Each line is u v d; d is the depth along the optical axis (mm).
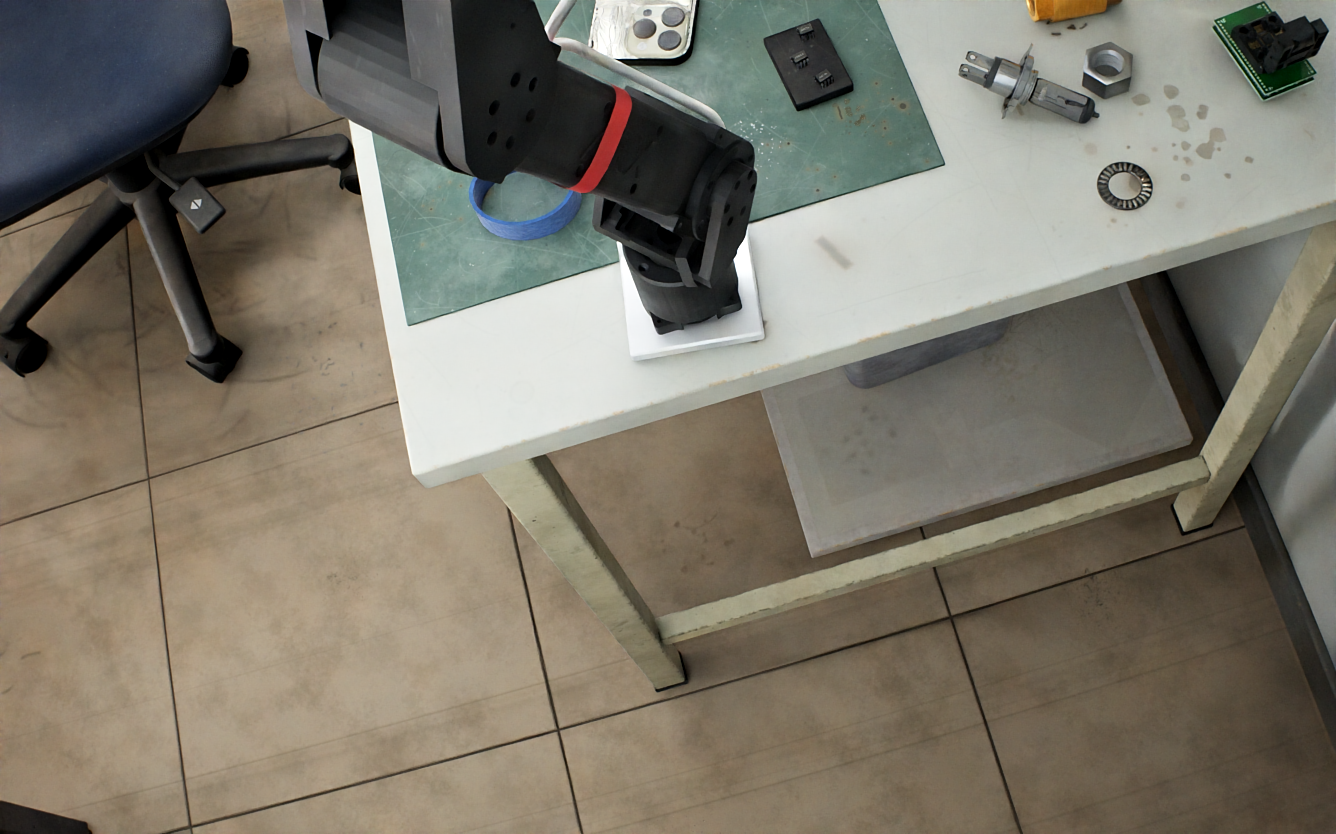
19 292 1811
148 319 1885
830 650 1574
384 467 1744
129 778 1642
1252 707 1475
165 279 1768
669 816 1531
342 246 1878
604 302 892
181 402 1827
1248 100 877
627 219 819
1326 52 881
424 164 951
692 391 861
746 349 865
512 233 909
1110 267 849
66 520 1789
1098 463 1399
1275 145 862
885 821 1494
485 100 505
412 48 487
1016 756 1498
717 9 963
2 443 1849
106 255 1938
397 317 912
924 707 1533
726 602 1425
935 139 900
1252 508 1506
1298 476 1376
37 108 1469
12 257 1966
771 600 1418
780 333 865
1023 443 1420
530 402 874
